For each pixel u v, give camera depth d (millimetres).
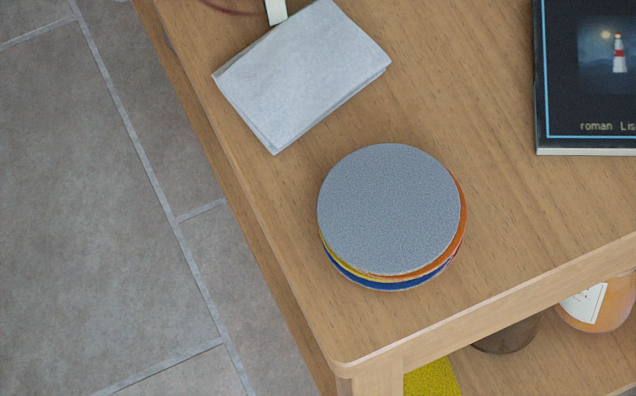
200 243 1696
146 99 1788
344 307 900
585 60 957
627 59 956
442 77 970
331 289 906
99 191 1734
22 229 1717
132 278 1681
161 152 1753
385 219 894
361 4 1000
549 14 975
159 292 1671
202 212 1715
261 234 1488
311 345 1431
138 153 1755
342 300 902
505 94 962
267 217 931
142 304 1666
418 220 893
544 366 1408
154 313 1660
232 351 1635
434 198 899
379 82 971
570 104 943
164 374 1626
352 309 899
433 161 910
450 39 983
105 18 1844
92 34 1835
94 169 1748
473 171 938
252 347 1635
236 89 963
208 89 976
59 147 1764
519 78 967
